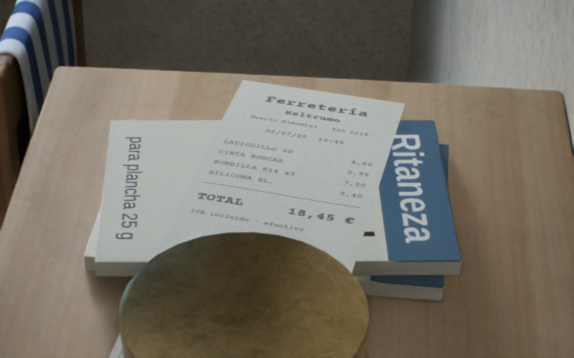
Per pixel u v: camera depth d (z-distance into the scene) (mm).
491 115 520
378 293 439
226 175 464
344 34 1805
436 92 531
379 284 437
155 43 1828
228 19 1801
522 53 664
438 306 437
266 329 318
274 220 446
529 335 427
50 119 512
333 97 505
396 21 1789
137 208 453
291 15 1793
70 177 485
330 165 470
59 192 478
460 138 508
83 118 513
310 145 479
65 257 451
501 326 430
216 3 1788
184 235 439
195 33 1816
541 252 458
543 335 427
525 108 524
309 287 329
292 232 442
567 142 507
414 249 439
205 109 519
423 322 431
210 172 465
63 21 1533
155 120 492
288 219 447
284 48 1822
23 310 431
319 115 494
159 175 467
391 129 489
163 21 1808
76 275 445
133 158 474
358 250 435
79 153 496
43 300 435
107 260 432
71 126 509
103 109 518
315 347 314
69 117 513
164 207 453
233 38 1817
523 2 668
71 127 508
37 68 1425
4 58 1358
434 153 480
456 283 445
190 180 465
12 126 1339
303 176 465
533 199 480
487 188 485
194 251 339
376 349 421
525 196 482
